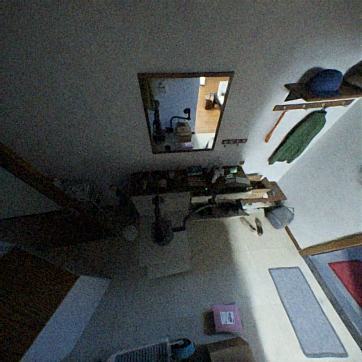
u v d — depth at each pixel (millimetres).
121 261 2041
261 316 1731
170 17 862
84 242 2192
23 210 1336
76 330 1520
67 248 2142
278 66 1117
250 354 1388
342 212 1599
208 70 1078
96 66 995
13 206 1269
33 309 1166
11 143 1383
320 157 1761
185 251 1399
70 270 1332
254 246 2192
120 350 1488
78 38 892
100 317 1705
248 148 1758
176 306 1762
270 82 1197
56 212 1428
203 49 984
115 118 1283
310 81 1108
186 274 1957
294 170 2112
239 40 973
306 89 1133
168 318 1700
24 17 828
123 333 1630
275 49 1036
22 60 952
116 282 1897
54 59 955
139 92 1140
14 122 1238
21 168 963
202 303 1782
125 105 1205
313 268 2043
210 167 1936
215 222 2411
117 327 1657
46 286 1248
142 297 1808
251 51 1025
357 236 1494
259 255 2119
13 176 1022
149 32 897
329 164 1676
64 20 840
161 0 815
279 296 1843
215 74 1087
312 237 1942
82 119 1262
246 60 1060
